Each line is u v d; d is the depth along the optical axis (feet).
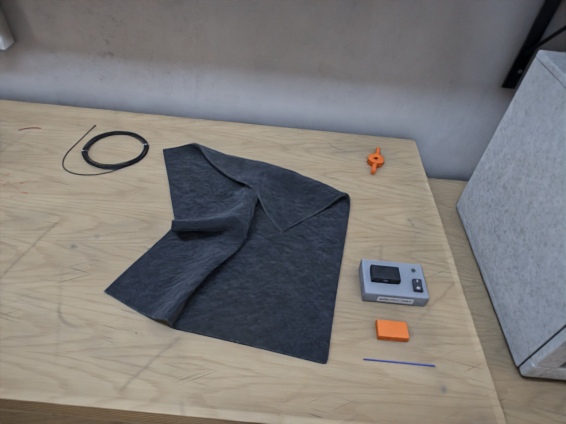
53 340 1.581
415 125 2.822
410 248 2.076
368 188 2.404
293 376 1.547
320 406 1.474
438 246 2.100
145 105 2.853
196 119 2.817
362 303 1.811
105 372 1.506
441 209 2.805
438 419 1.470
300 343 1.633
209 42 2.503
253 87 2.699
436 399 1.523
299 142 2.703
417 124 2.816
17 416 3.363
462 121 2.776
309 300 1.786
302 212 2.173
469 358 1.654
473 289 2.319
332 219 2.169
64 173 2.303
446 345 1.690
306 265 1.928
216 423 1.455
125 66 2.653
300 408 1.463
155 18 2.422
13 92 2.849
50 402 1.417
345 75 2.597
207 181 2.322
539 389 1.916
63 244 1.930
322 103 2.749
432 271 1.975
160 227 2.055
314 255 1.977
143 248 1.948
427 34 2.383
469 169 3.061
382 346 1.665
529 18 2.284
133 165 2.400
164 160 2.435
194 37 2.487
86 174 2.301
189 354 1.580
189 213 2.124
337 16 2.345
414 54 2.472
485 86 2.587
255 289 1.807
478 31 2.352
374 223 2.190
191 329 1.643
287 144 2.676
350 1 2.283
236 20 2.399
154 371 1.522
